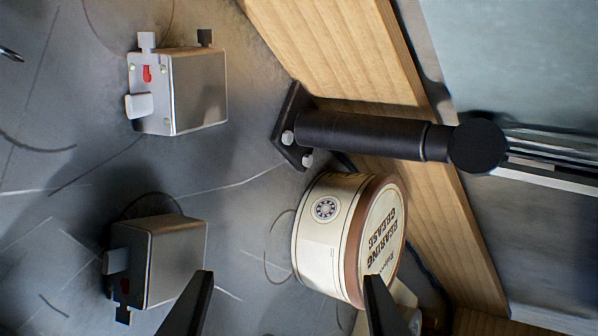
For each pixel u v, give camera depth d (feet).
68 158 0.950
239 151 1.371
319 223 1.602
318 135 1.493
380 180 1.618
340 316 2.059
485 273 2.729
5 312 0.890
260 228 1.503
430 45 1.372
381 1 1.150
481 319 3.617
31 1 0.853
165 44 1.106
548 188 1.891
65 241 0.969
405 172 1.877
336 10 1.179
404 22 1.322
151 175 1.124
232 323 1.452
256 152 1.435
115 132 1.030
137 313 1.146
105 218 1.038
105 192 1.029
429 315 3.158
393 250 1.801
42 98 0.892
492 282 2.846
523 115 1.294
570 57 1.056
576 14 0.951
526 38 1.048
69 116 0.940
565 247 2.358
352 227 1.540
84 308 1.026
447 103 1.597
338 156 1.808
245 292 1.484
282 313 1.676
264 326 1.595
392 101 1.460
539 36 1.031
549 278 2.846
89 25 0.948
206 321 1.353
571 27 0.983
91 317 1.043
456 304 3.682
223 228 1.359
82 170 0.978
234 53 1.299
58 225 0.952
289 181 1.600
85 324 1.033
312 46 1.340
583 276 2.637
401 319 0.455
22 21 0.845
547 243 2.385
